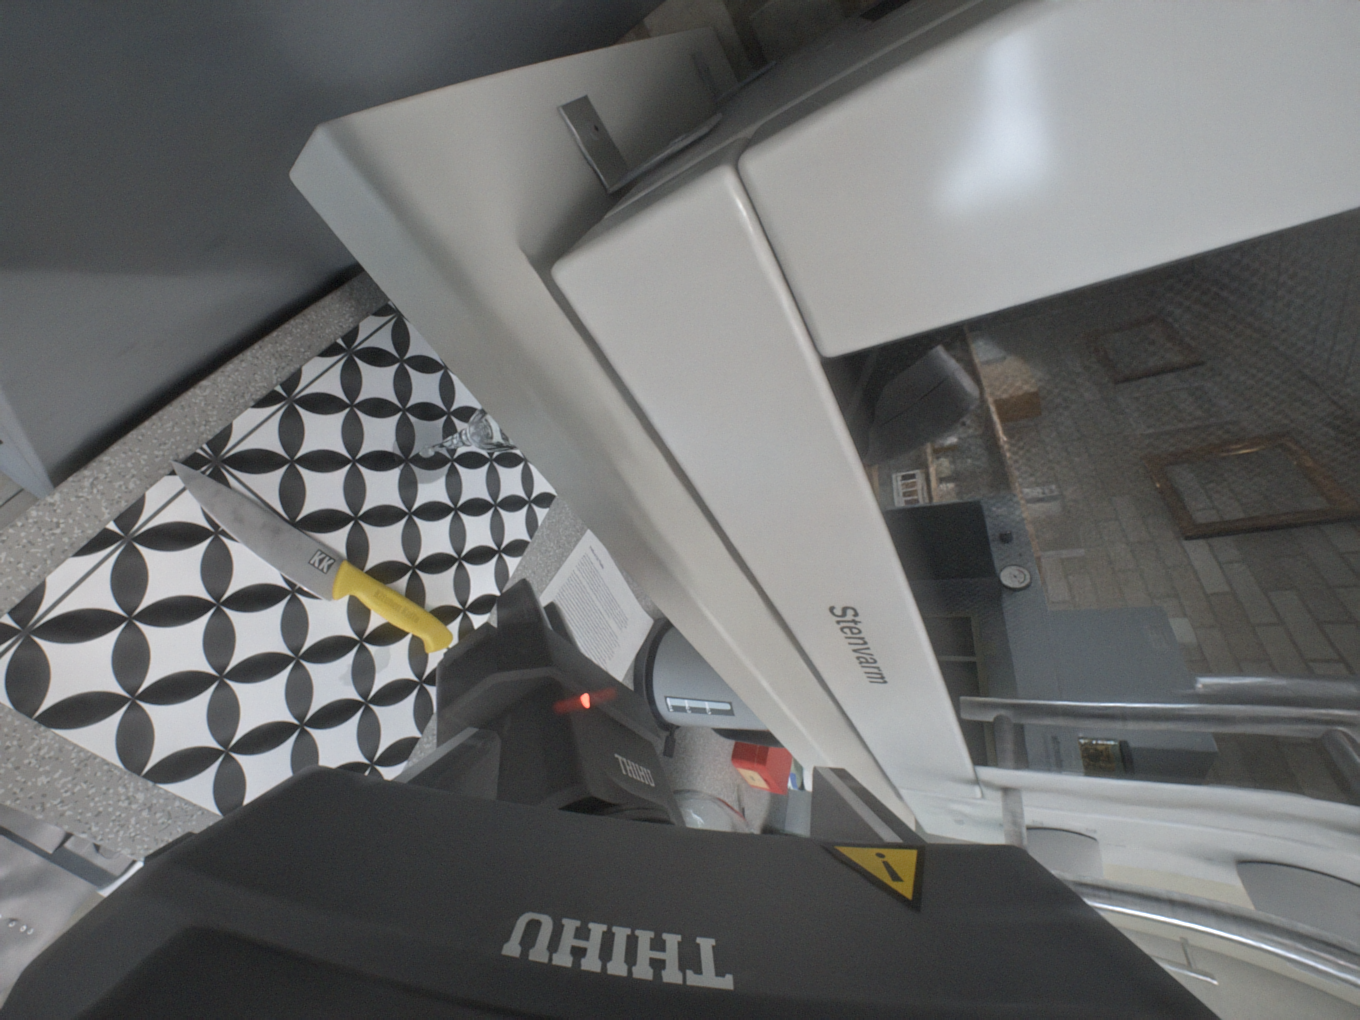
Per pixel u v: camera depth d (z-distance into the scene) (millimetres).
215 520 366
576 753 143
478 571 556
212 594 356
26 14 60
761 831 936
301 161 93
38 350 153
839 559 135
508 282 117
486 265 113
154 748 303
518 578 603
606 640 702
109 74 81
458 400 586
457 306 105
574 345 133
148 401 366
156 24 79
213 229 183
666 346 108
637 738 192
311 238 306
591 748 152
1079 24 50
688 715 686
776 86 150
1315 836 143
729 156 85
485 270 112
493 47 218
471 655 167
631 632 749
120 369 245
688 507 162
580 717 161
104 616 301
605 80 184
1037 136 60
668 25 365
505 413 124
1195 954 557
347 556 446
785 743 221
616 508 135
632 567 155
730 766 894
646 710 218
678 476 162
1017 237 69
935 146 65
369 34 137
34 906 582
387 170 96
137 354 246
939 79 60
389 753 432
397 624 455
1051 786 188
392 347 530
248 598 375
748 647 176
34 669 265
